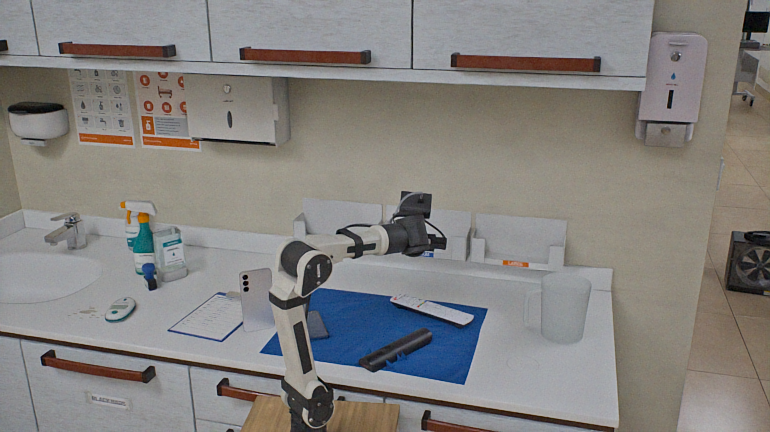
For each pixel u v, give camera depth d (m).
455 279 2.017
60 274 2.215
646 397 2.026
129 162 2.241
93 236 2.348
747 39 8.614
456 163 1.948
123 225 2.312
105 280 2.023
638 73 1.416
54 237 2.133
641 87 1.424
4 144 2.326
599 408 1.434
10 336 1.816
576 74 1.456
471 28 1.476
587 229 1.910
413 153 1.973
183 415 1.735
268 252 2.195
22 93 2.264
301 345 1.235
